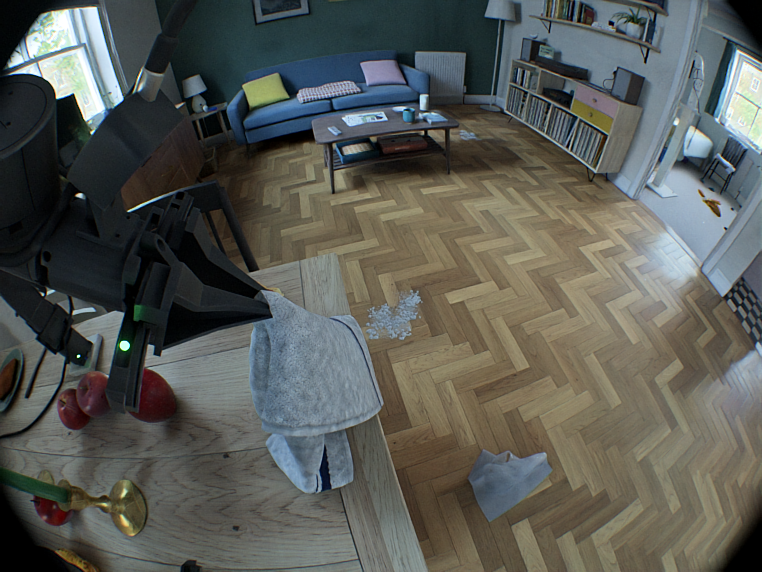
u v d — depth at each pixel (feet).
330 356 0.757
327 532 0.829
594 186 6.899
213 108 7.475
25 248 0.212
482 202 6.214
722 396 2.812
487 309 4.396
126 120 0.219
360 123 6.027
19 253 0.202
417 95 8.093
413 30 8.470
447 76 10.010
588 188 6.801
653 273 4.751
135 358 0.345
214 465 0.970
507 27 8.586
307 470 0.830
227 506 0.860
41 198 0.220
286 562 0.734
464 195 6.394
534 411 3.325
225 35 6.743
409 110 5.906
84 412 0.881
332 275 1.643
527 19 7.415
